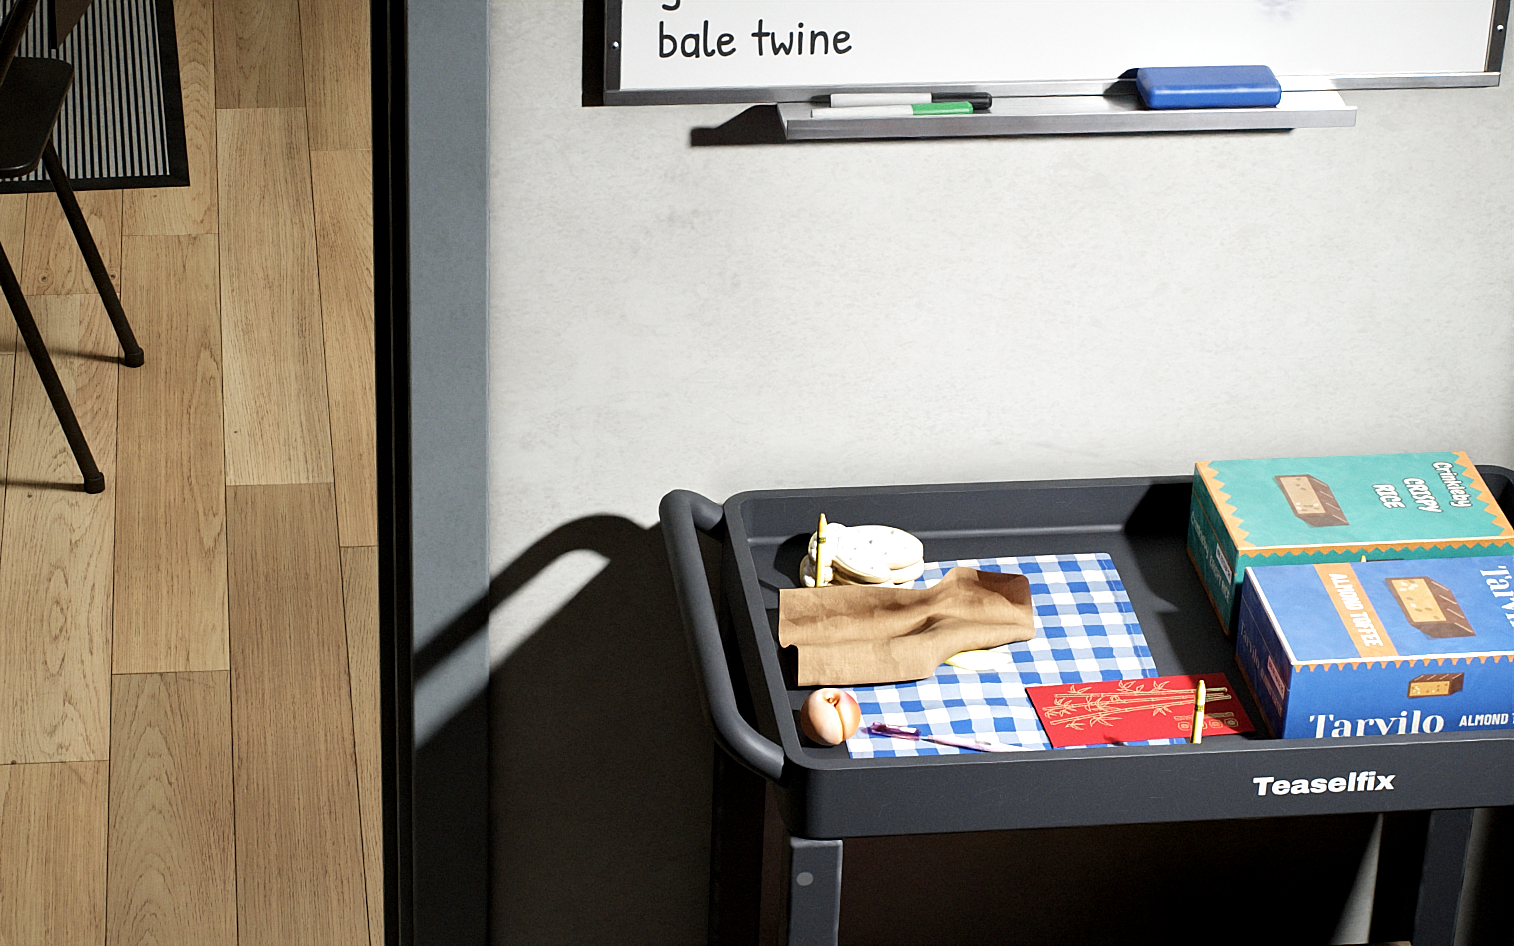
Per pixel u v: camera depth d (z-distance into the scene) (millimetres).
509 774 3555
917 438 3433
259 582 4817
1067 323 3394
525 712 3523
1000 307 3378
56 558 4852
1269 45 3269
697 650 3110
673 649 3510
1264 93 3225
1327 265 3398
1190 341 3419
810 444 3422
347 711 4567
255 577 4827
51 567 4832
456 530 3403
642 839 3609
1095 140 3309
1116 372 3425
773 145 3274
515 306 3318
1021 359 3406
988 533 3424
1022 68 3251
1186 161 3330
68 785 4414
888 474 3447
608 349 3350
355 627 4732
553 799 3574
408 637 3469
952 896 3686
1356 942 3776
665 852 3620
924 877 3671
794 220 3311
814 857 3052
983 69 3247
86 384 5255
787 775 3030
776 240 3318
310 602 4779
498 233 3282
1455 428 3498
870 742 3126
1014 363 3407
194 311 5454
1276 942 3763
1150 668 3237
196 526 4932
